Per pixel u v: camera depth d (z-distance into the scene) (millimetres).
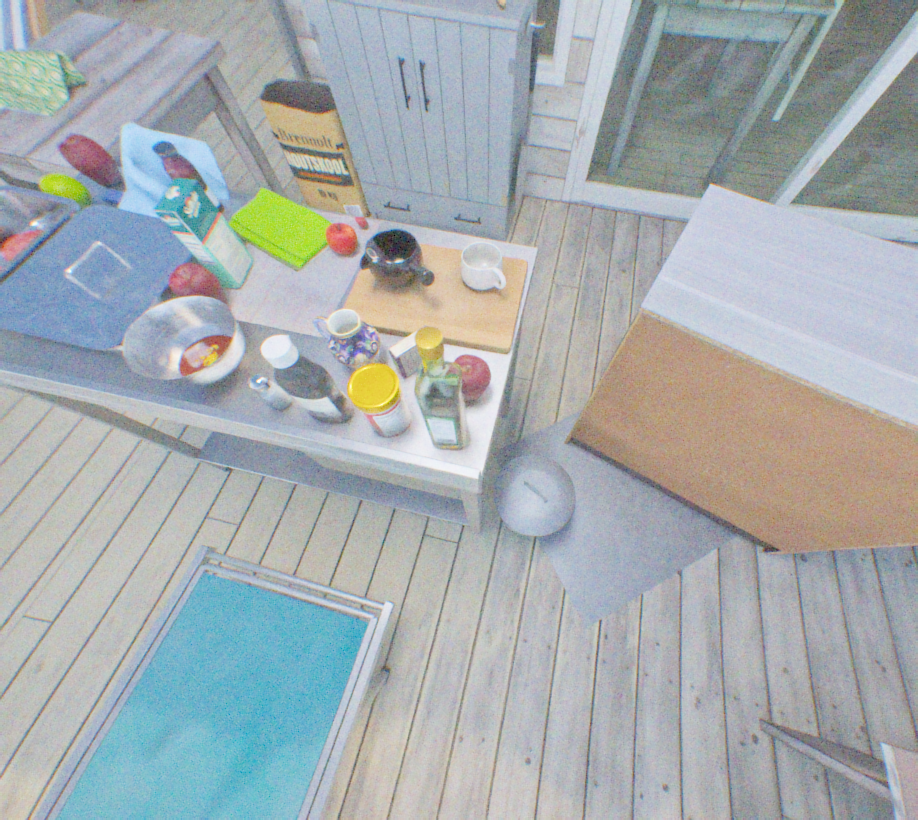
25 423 1606
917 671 1293
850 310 810
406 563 1399
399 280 730
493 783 1147
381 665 1264
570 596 1358
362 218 860
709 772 1169
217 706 958
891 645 1321
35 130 1040
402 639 1296
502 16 1267
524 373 1749
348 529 1445
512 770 1159
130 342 643
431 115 1567
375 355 672
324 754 921
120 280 716
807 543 1212
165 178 868
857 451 815
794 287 836
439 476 617
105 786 901
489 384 712
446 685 1243
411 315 750
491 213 1912
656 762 1175
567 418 1653
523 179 1991
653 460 1313
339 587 1361
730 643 1309
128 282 714
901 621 1352
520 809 1125
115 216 784
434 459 587
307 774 906
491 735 1192
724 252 878
